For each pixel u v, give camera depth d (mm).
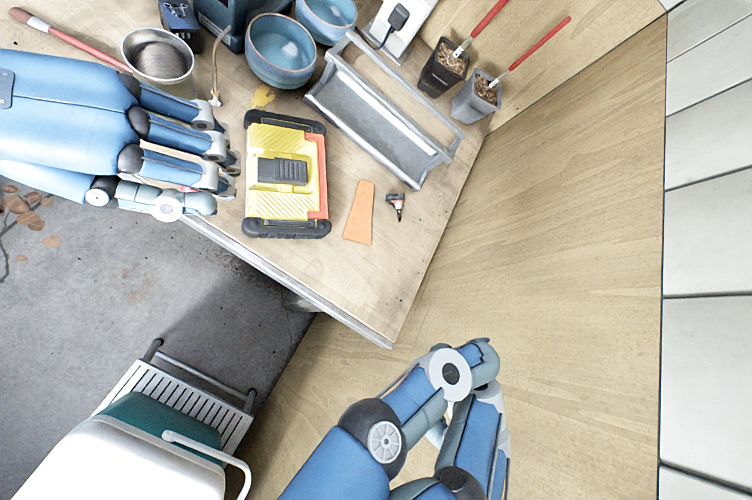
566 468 275
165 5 488
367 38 717
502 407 199
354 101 647
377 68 707
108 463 496
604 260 368
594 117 557
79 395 967
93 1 477
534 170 614
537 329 386
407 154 674
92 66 273
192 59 415
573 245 420
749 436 204
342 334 942
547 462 290
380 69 710
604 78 608
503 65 772
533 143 684
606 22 619
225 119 521
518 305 435
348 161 607
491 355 195
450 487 141
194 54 526
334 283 530
